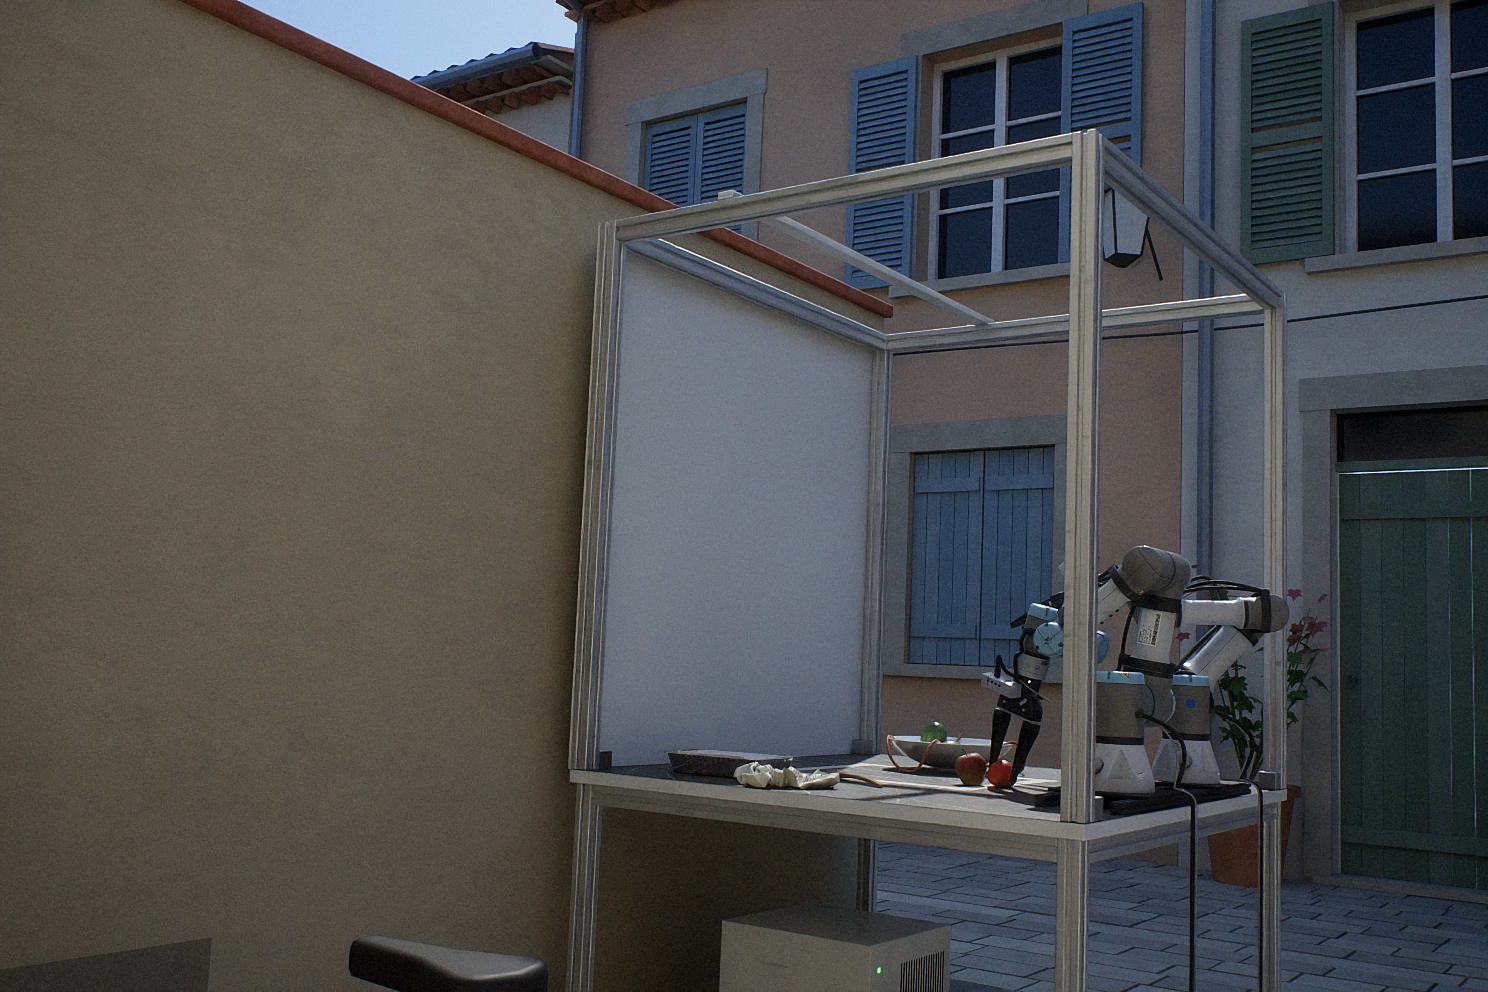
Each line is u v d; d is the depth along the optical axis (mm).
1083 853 2153
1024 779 2977
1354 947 5371
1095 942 5241
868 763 3259
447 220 2621
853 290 3786
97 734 2035
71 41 2034
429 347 2575
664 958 3078
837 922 2821
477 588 2655
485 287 2695
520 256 2776
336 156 2416
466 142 2666
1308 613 7147
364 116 2468
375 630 2455
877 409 3722
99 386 2053
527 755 2751
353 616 2417
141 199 2116
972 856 7523
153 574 2114
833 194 2539
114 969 2044
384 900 2453
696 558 3091
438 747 2565
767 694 3296
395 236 2517
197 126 2198
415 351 2548
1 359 1938
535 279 2809
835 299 3747
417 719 2526
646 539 2954
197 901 2158
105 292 2065
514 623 2733
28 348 1969
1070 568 2196
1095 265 2239
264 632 2270
